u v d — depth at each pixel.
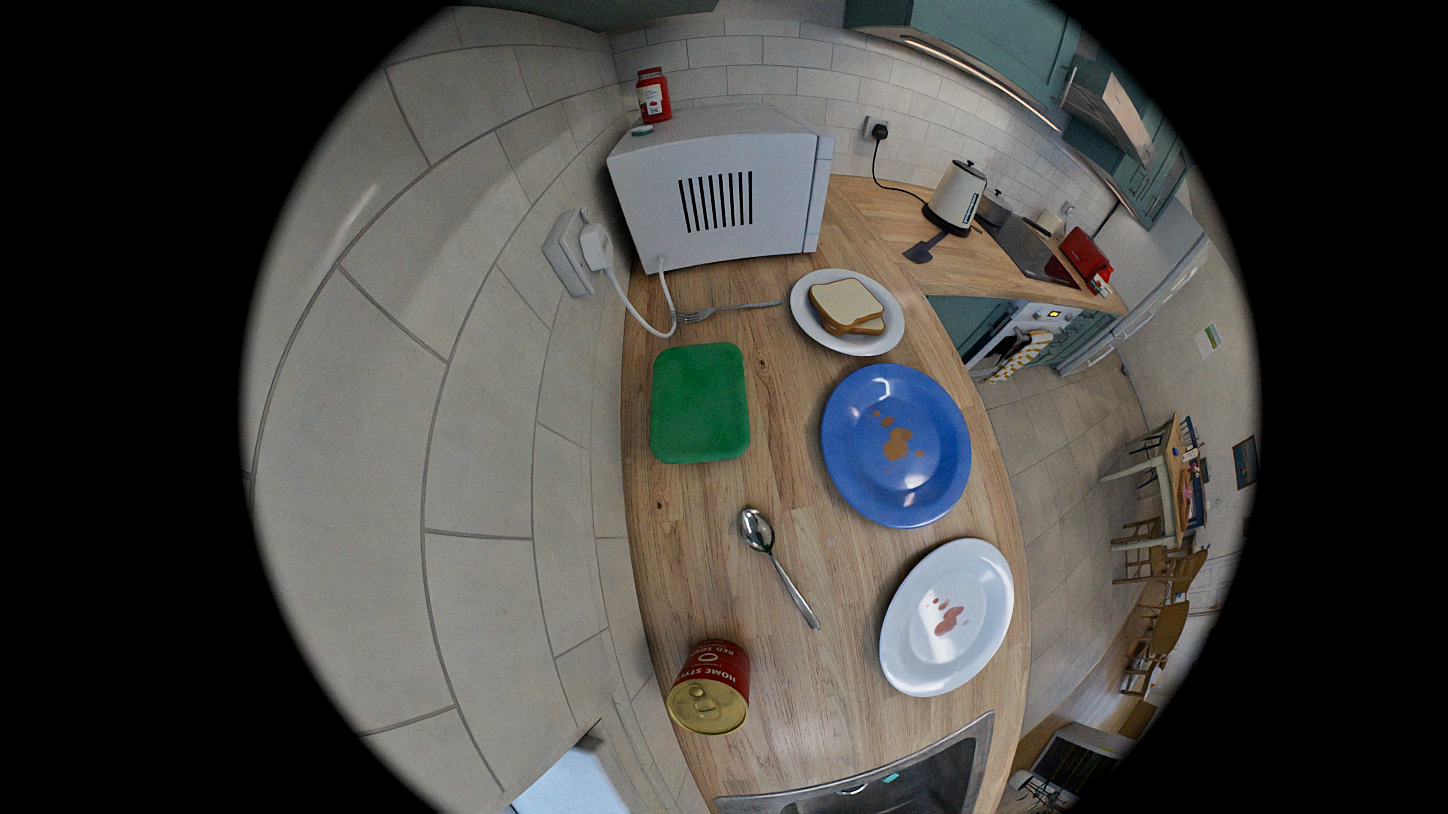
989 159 0.582
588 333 0.327
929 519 0.321
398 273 0.061
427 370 0.092
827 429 0.374
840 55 0.336
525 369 0.194
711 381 0.342
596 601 0.218
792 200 0.410
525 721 0.066
